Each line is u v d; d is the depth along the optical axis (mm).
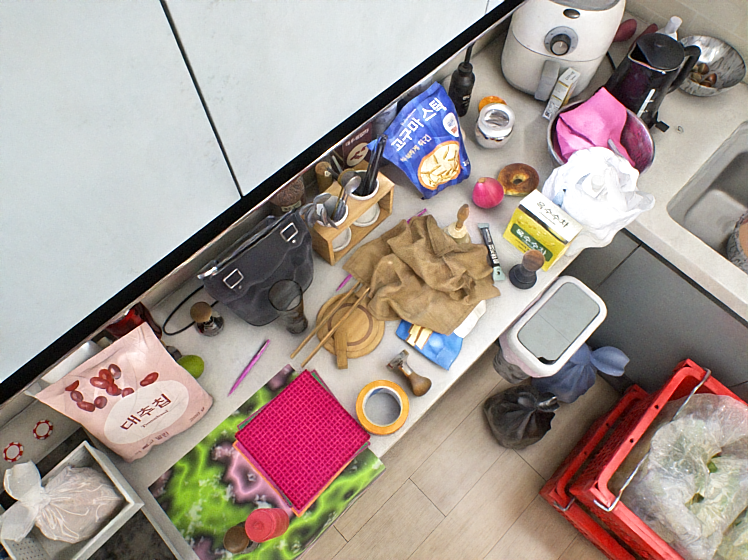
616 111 1279
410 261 1208
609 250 1461
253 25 421
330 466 1055
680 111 1430
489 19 732
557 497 1543
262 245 1020
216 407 1115
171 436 1065
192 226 545
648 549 1238
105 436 952
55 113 350
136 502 953
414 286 1223
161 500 1041
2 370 484
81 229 437
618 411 1642
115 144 403
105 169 413
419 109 1207
